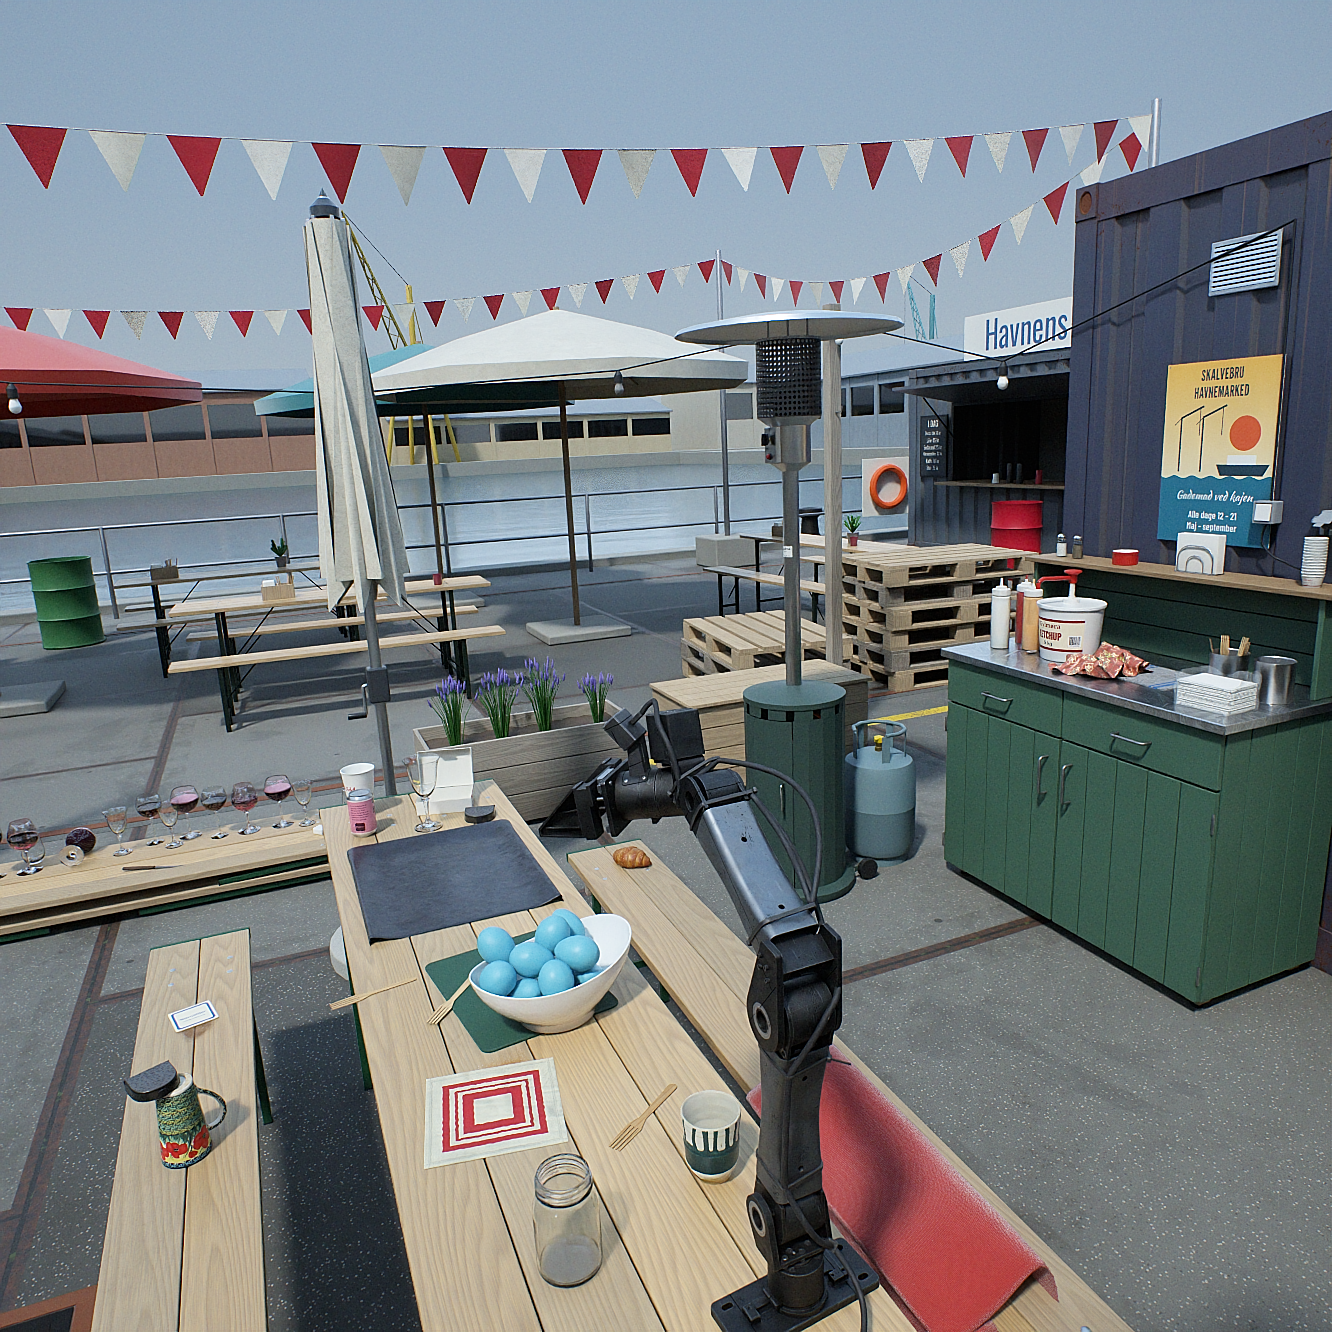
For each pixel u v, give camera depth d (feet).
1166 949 9.438
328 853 7.825
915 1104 8.253
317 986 10.543
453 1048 5.178
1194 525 10.636
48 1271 6.862
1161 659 10.902
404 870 7.423
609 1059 5.027
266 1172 7.783
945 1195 4.891
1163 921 9.416
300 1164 7.860
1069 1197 7.153
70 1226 7.277
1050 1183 7.298
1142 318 10.972
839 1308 3.500
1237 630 10.172
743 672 16.867
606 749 15.056
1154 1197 7.104
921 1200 4.926
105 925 12.151
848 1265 3.428
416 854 7.719
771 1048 3.169
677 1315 3.512
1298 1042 8.787
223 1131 6.033
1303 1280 6.326
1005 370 12.863
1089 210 11.330
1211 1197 7.071
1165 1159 7.471
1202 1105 8.044
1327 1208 6.901
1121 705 9.479
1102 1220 6.924
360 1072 9.026
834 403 16.599
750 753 11.964
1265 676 8.985
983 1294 4.468
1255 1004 9.402
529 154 18.283
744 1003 7.196
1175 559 11.001
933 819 14.339
